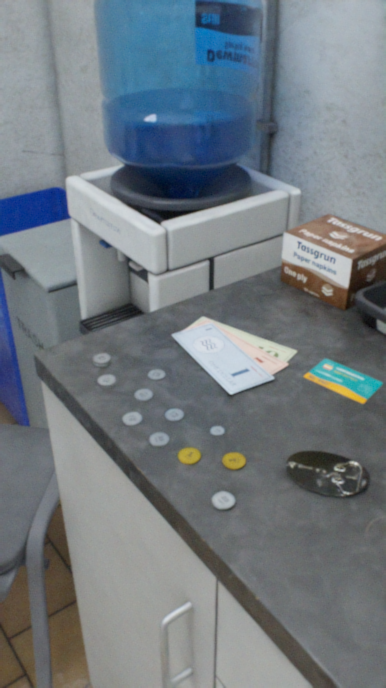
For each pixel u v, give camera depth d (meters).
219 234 1.119
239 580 0.601
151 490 0.707
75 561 1.107
